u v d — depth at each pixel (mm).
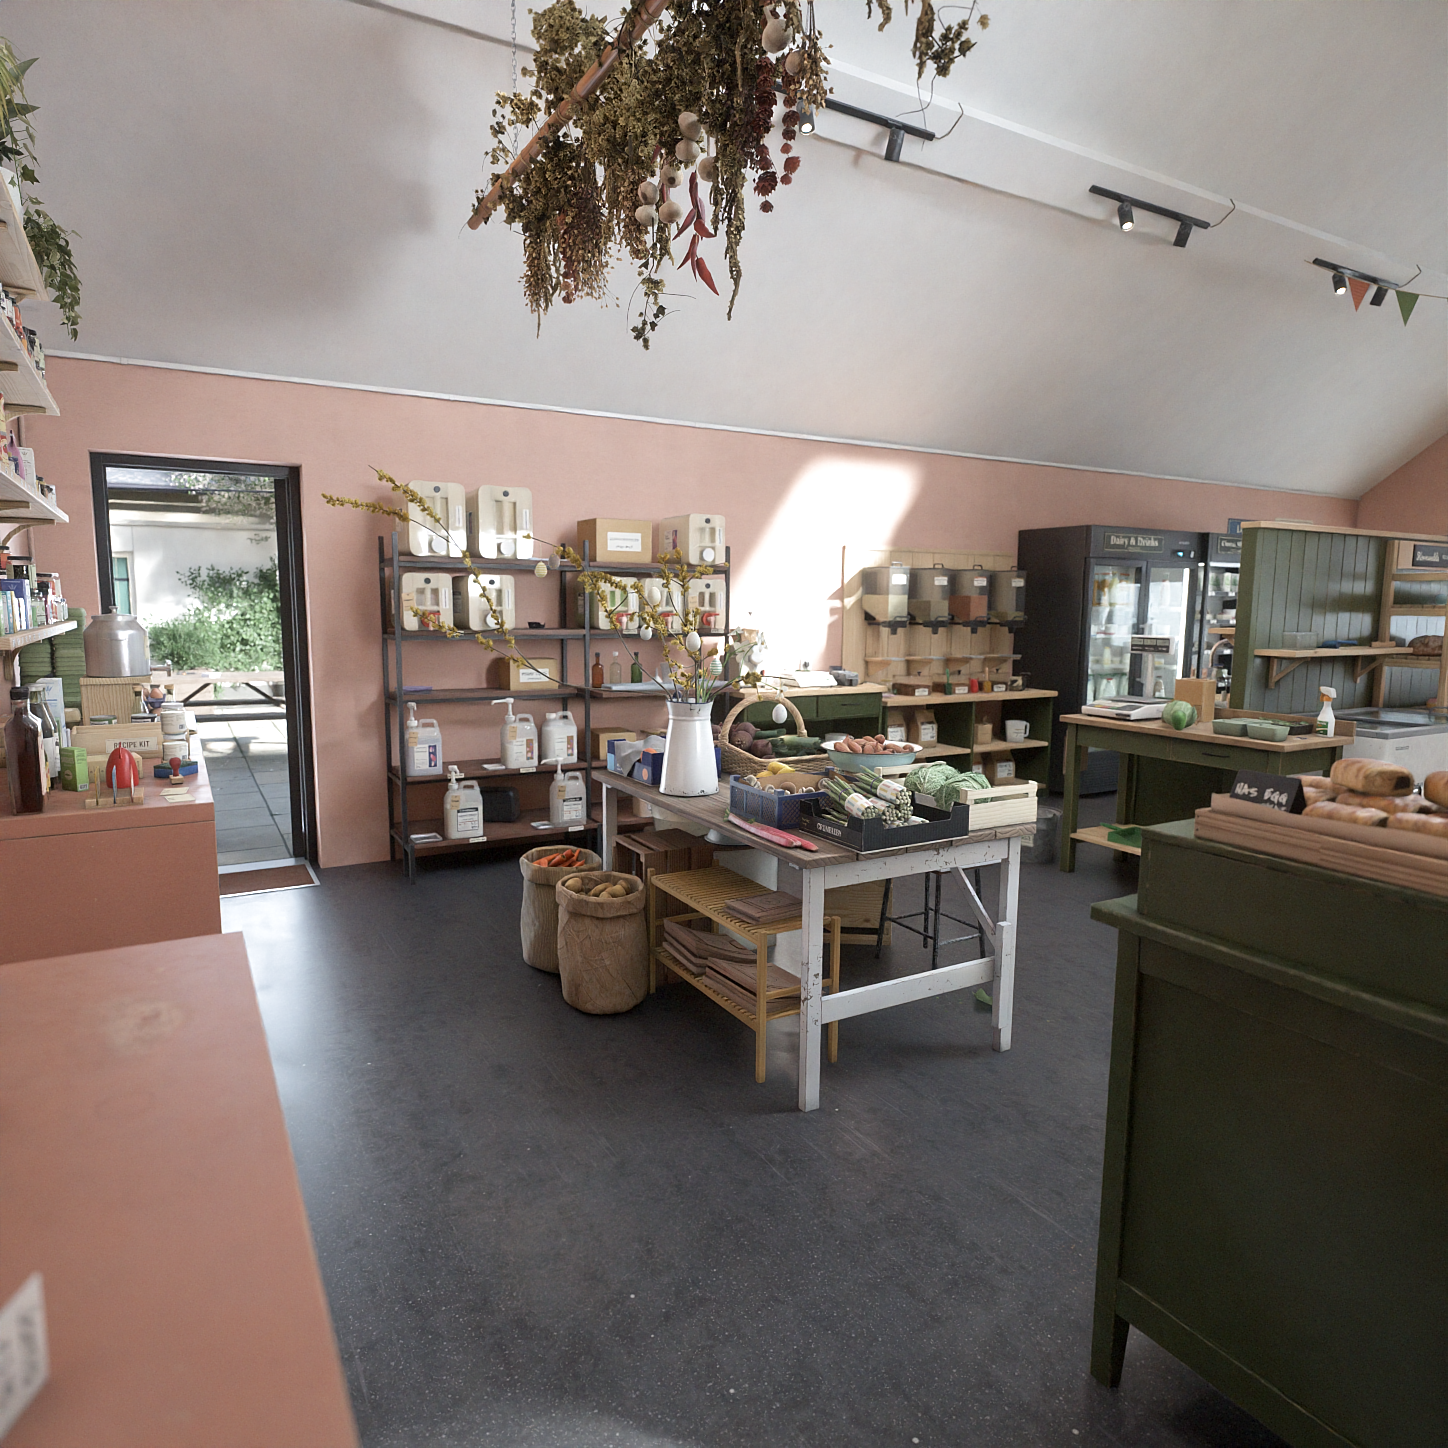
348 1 3476
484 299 4731
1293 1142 1457
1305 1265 1452
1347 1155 1389
